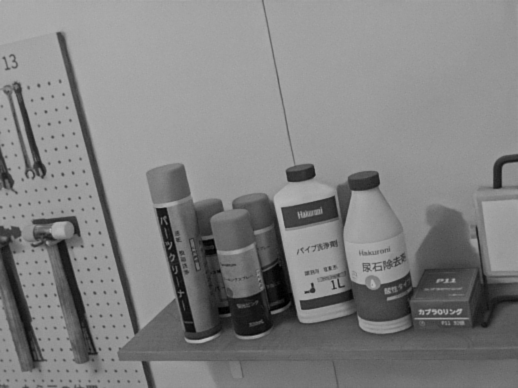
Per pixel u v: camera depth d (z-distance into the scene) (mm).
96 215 1380
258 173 1254
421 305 1043
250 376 1384
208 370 1417
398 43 1104
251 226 1124
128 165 1348
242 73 1212
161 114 1291
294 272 1132
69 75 1321
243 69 1209
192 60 1239
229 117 1244
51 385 1554
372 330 1069
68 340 1499
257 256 1131
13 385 1597
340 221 1123
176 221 1120
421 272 1197
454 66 1084
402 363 1258
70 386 1535
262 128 1227
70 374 1524
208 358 1134
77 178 1371
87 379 1511
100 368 1489
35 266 1474
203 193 1306
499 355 957
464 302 1015
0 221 1473
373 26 1111
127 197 1369
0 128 1405
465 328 1025
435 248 1176
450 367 1227
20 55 1338
